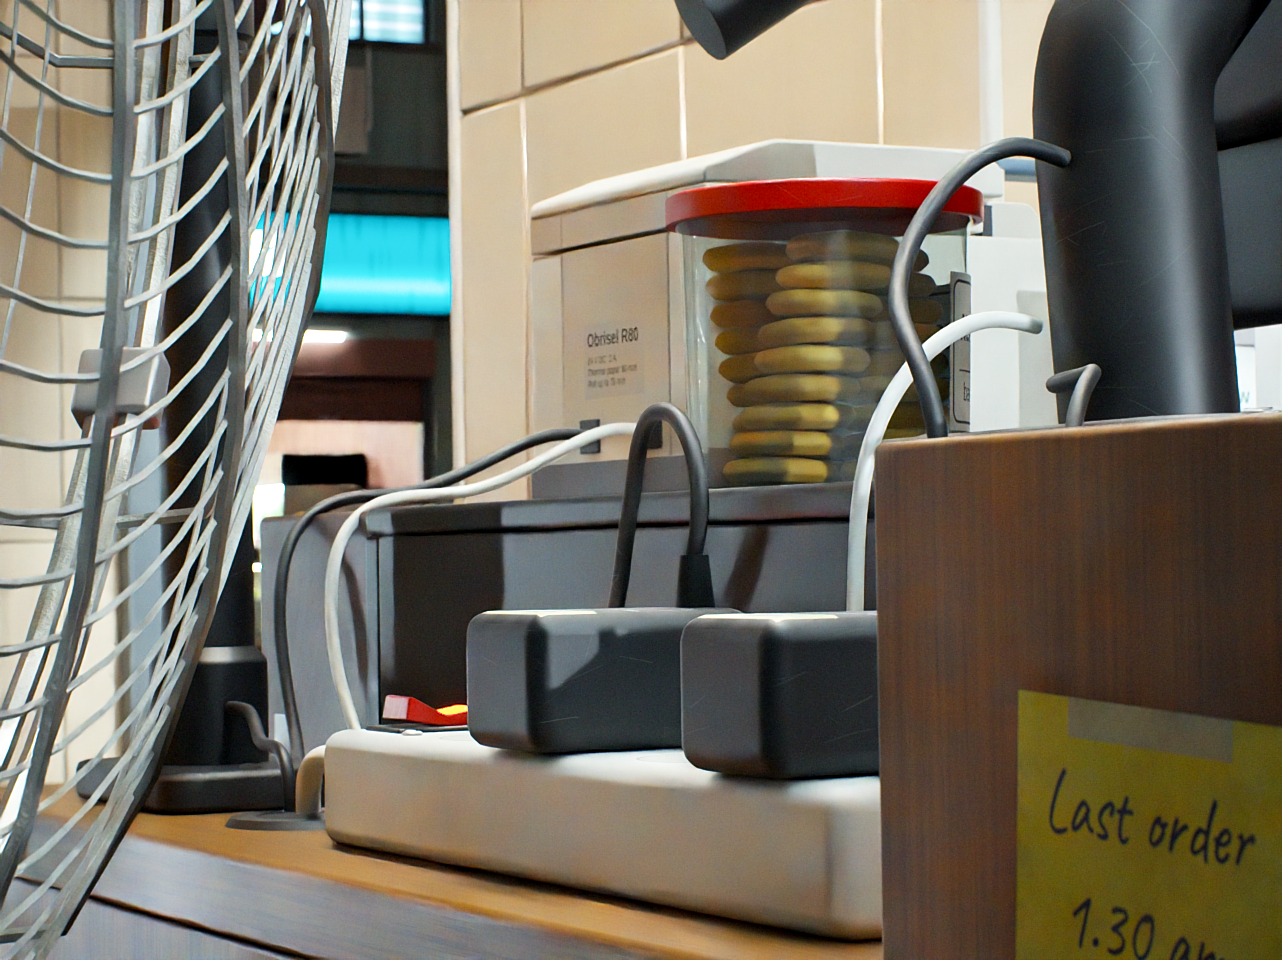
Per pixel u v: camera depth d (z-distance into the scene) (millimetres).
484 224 1958
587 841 785
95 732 3310
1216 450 510
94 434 571
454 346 1987
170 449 624
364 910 828
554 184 1869
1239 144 980
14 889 1112
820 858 685
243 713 1091
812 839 688
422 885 819
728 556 880
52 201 3305
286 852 919
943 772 581
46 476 3294
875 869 683
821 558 835
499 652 817
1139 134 811
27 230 528
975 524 572
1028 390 1258
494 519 1017
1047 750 551
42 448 547
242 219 647
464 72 1983
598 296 1262
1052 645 550
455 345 1986
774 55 1638
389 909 813
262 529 1260
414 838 881
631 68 1781
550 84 1880
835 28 1583
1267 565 498
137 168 926
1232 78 958
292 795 1022
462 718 930
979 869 571
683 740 729
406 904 803
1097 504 538
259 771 1076
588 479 1269
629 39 1783
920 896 588
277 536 1245
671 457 1210
